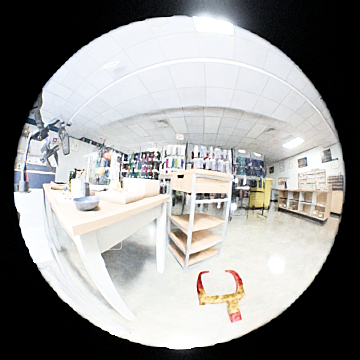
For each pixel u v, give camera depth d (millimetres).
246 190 2452
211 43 431
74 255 485
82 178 3952
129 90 1482
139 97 1778
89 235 167
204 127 3480
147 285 527
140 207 385
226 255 982
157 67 983
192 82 1366
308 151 2097
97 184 645
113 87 1255
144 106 2146
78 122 2048
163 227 726
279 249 756
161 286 542
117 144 5387
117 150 6564
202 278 651
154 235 1485
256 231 1518
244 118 2421
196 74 1146
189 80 1319
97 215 204
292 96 596
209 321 171
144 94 1698
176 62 915
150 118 3039
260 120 2220
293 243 700
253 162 2453
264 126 2436
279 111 1297
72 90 750
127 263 748
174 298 422
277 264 515
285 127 1899
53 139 1690
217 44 422
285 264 434
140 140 4997
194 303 369
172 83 1421
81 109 1512
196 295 452
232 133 3545
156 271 725
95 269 147
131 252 952
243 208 3664
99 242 209
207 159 2501
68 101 1008
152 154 2727
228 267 758
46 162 202
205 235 1111
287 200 2728
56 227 674
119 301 161
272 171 6084
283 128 2009
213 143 4888
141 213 461
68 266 293
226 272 688
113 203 358
